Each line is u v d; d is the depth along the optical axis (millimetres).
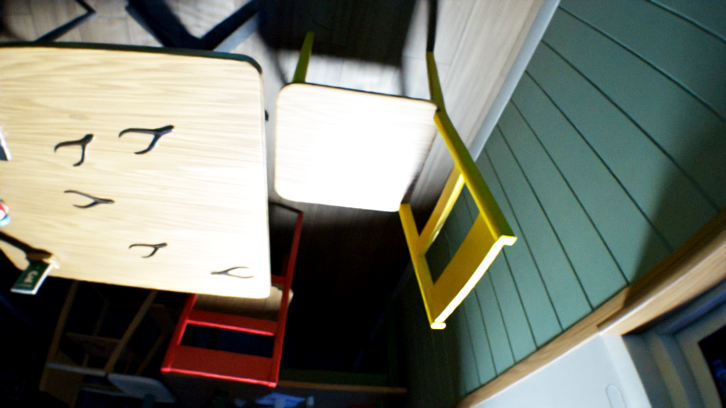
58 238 781
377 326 2645
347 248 2017
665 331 605
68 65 475
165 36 1089
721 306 531
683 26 570
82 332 3027
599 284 721
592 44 828
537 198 993
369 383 1694
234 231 753
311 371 1690
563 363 785
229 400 1800
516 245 1058
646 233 626
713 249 450
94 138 573
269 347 3101
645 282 609
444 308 780
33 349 3043
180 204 692
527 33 1139
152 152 597
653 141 636
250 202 687
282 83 1284
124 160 610
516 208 1087
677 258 552
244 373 1166
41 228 755
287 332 2857
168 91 513
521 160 1097
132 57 472
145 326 2849
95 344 1798
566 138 898
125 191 666
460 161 725
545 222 939
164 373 1509
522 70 1152
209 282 907
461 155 732
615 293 675
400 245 1994
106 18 1089
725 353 1100
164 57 474
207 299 1562
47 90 503
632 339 637
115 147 588
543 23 1050
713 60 510
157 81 500
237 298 1550
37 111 530
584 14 863
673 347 596
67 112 534
